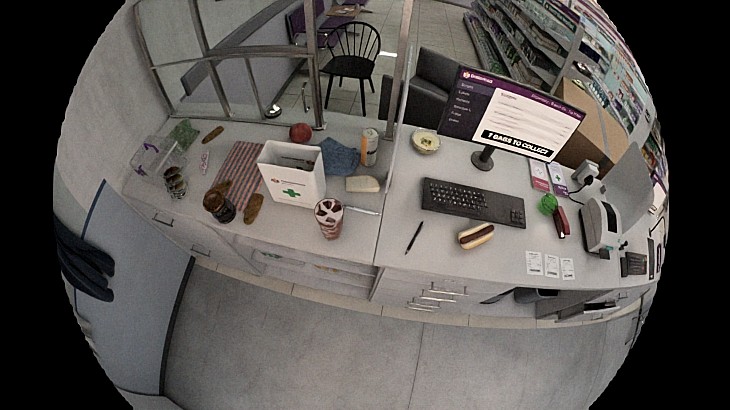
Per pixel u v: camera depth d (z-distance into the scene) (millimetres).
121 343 799
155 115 1060
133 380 767
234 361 1336
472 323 1528
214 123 1116
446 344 1460
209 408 1111
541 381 1240
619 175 838
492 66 2755
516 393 1224
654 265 721
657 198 641
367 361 1405
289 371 1343
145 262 1139
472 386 1296
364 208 904
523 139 796
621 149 1251
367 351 1438
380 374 1362
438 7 4726
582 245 842
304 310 1557
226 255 1270
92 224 704
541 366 1309
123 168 906
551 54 1688
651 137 1608
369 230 862
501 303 1484
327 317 1542
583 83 3457
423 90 1593
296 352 1412
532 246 842
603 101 2868
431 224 880
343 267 1096
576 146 1336
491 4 3023
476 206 905
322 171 820
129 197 903
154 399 851
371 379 1344
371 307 1586
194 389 1169
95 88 539
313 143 1051
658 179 549
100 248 763
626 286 712
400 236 854
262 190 927
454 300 968
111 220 852
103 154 739
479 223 887
